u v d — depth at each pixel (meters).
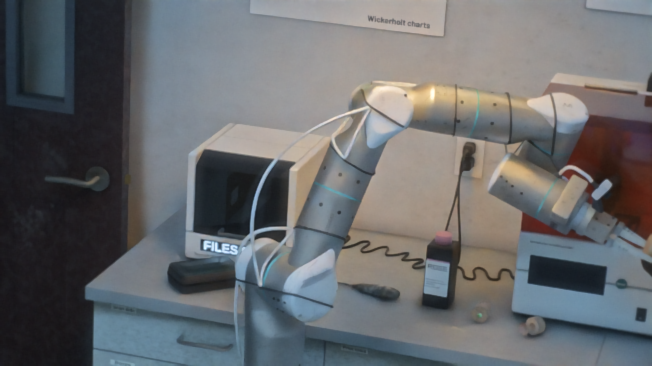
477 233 4.049
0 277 4.260
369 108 3.142
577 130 3.300
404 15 3.929
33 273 4.226
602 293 3.554
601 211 3.294
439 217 4.065
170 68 4.157
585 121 3.300
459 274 3.870
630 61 3.809
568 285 3.571
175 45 4.134
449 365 3.509
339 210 3.171
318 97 4.063
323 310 3.201
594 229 3.283
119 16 3.936
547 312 3.605
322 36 4.012
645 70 3.805
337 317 3.582
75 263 4.181
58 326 4.253
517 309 3.624
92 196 4.107
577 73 3.854
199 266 3.706
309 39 4.024
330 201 3.168
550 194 3.287
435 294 3.653
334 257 3.189
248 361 3.294
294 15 4.011
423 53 3.949
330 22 3.989
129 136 4.074
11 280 4.252
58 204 4.143
